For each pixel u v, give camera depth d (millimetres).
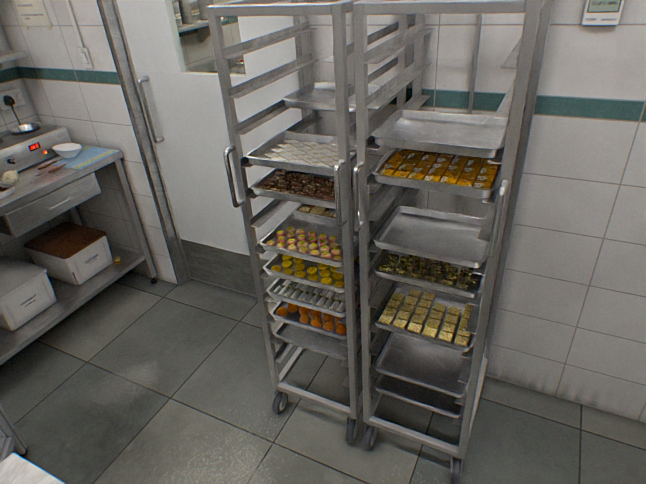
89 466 1835
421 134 1229
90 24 2090
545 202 1575
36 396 2155
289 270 1616
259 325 2469
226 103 1307
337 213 1266
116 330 2509
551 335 1827
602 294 1648
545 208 1585
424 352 1689
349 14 1553
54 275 2562
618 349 1728
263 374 2179
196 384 2154
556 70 1366
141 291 2794
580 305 1708
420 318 1509
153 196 2509
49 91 2454
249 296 2685
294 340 1784
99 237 2546
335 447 1836
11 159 2170
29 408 2098
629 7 1219
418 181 1173
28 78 2478
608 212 1500
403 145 1151
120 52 2128
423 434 1690
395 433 1725
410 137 1215
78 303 2386
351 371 1658
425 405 1588
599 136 1402
